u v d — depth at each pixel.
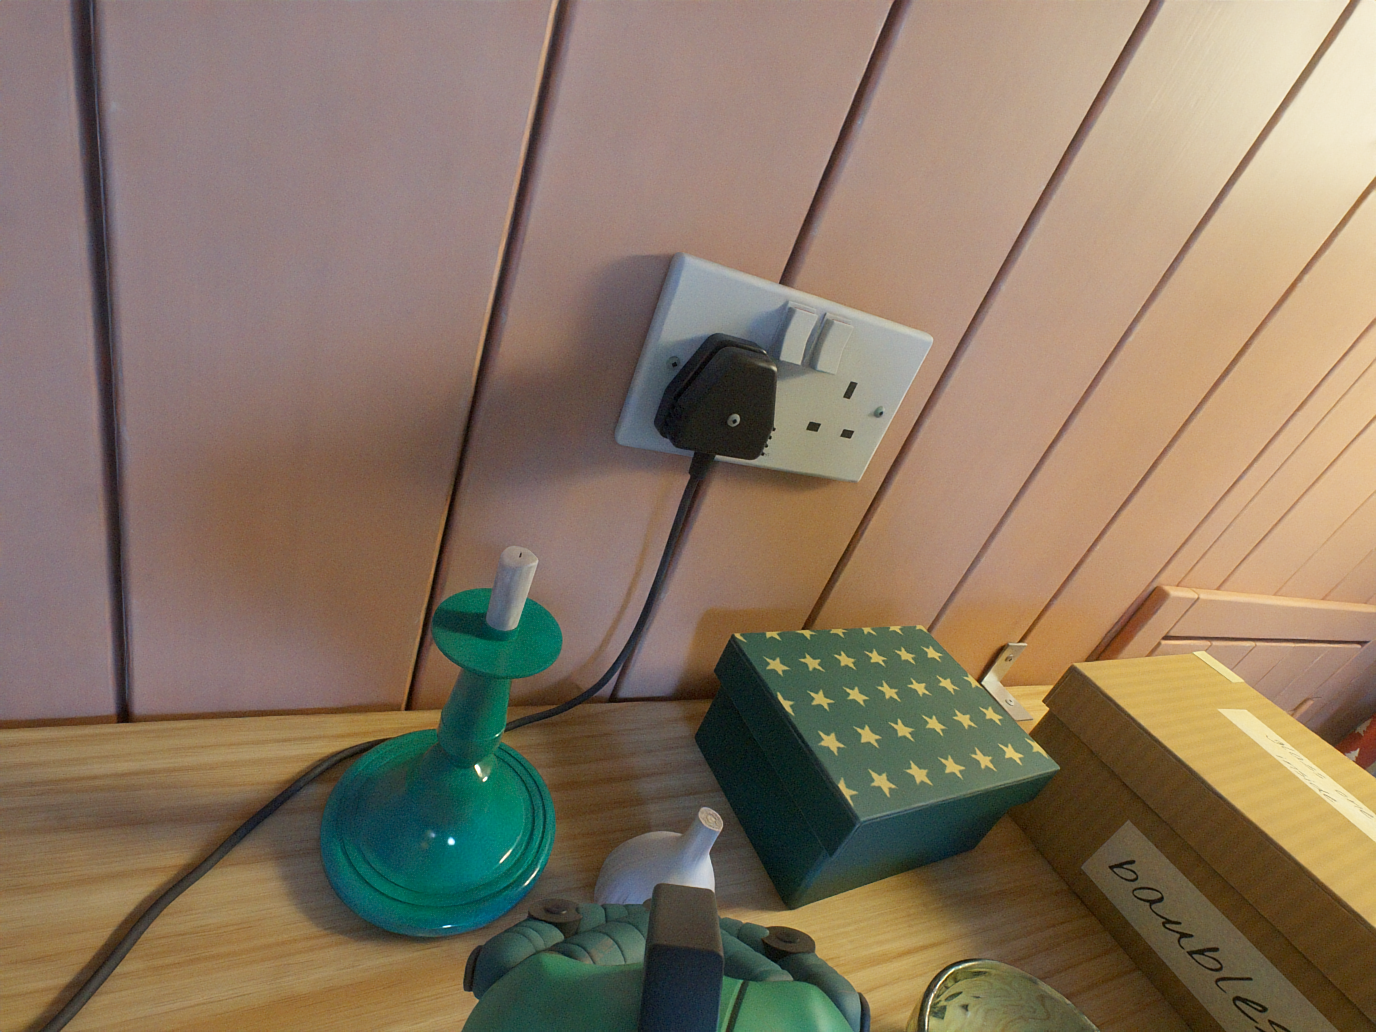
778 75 0.262
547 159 0.250
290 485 0.283
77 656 0.292
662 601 0.402
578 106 0.244
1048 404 0.429
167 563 0.282
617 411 0.320
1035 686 0.637
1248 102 0.351
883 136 0.290
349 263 0.245
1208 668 0.507
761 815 0.367
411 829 0.289
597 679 0.421
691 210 0.279
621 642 0.410
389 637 0.345
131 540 0.272
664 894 0.149
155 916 0.252
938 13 0.270
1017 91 0.301
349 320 0.255
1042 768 0.386
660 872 0.288
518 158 0.246
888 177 0.302
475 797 0.290
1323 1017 0.331
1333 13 0.339
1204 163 0.364
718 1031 0.134
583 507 0.344
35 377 0.232
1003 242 0.344
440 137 0.233
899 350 0.347
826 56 0.264
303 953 0.260
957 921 0.380
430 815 0.288
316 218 0.234
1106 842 0.415
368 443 0.285
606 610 0.391
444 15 0.216
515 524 0.335
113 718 0.316
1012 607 0.556
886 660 0.423
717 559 0.399
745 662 0.378
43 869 0.255
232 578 0.296
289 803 0.305
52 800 0.275
